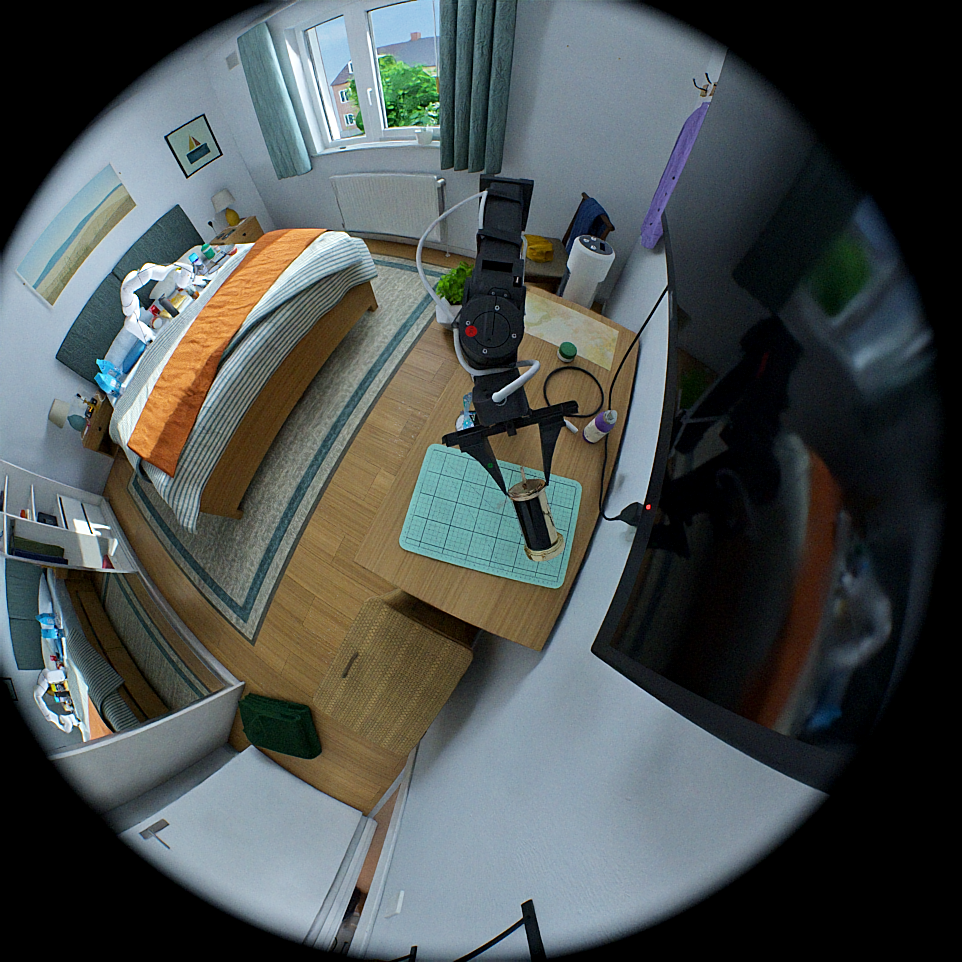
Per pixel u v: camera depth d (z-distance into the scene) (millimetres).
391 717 622
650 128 519
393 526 588
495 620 530
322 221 1994
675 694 74
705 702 57
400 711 629
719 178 114
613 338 721
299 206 1838
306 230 1213
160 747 401
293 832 490
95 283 732
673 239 254
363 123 1023
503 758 367
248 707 944
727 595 77
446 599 545
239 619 1220
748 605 64
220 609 1230
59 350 627
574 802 166
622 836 81
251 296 1057
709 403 138
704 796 60
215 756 772
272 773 838
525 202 333
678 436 168
